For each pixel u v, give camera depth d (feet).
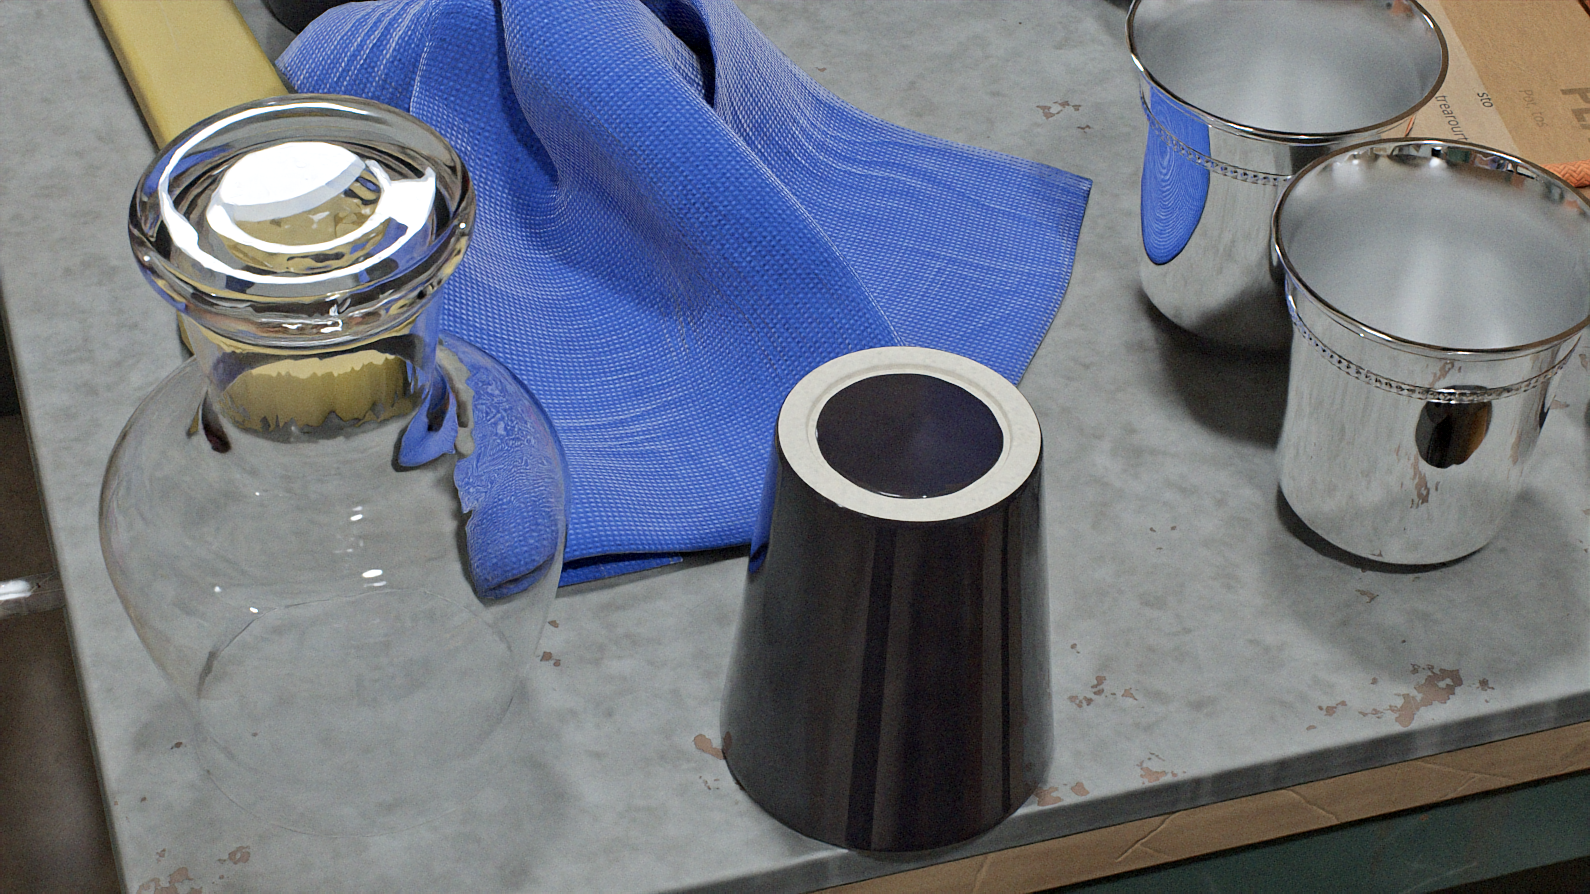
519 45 2.581
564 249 2.651
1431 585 2.428
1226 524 2.470
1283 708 2.329
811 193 2.738
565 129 2.589
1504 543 2.465
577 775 2.258
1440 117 2.843
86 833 5.636
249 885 2.175
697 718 2.302
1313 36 2.610
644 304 2.606
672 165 2.539
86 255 2.662
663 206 2.551
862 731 2.149
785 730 2.182
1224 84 2.642
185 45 2.807
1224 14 2.603
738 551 2.430
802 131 2.763
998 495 2.067
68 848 5.609
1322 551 2.451
